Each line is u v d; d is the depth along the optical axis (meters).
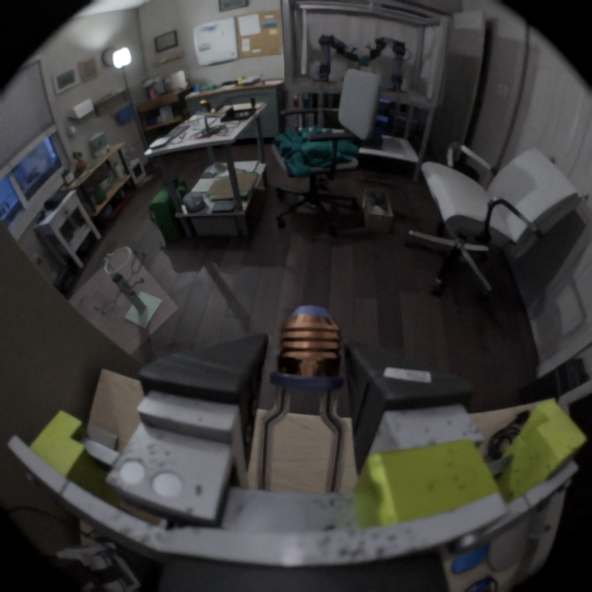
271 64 1.883
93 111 1.344
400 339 1.188
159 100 1.876
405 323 1.235
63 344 0.297
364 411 0.071
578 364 0.599
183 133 1.134
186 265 1.492
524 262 1.248
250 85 1.839
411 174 2.079
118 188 1.846
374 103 0.972
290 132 1.397
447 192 0.997
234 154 2.354
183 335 1.230
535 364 1.025
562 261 0.849
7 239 0.159
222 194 1.478
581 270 0.683
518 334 1.147
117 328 1.251
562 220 0.805
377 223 1.541
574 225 0.702
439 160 2.248
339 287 1.367
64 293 1.400
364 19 1.082
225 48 1.660
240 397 0.054
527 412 0.285
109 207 1.845
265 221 1.682
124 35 1.008
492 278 1.385
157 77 1.775
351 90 1.094
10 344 0.175
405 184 1.963
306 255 1.498
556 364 0.822
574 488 0.094
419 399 0.052
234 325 1.257
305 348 0.090
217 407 0.051
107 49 0.944
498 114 1.144
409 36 1.128
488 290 1.230
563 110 0.442
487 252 1.519
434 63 1.111
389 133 2.741
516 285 1.350
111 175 1.866
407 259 1.472
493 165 1.436
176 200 1.361
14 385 0.171
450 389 0.054
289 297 1.340
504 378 1.015
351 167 1.266
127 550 0.150
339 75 1.685
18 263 0.189
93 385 0.368
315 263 1.462
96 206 1.700
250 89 1.855
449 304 1.287
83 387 0.339
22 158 0.765
